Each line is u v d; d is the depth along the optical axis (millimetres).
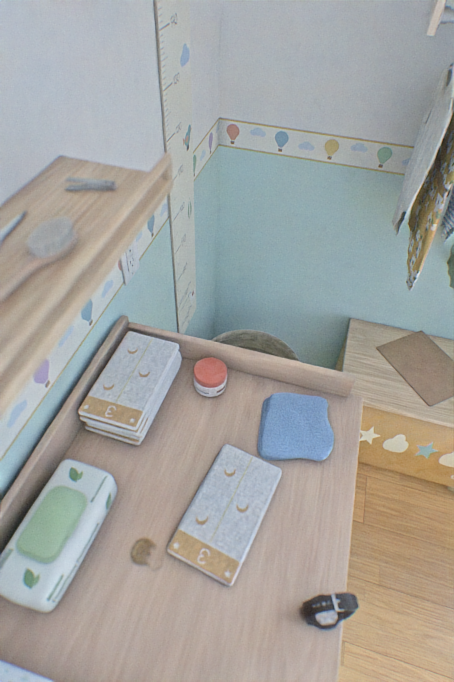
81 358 817
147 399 777
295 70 1165
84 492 669
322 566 668
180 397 866
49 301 376
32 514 645
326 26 1080
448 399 1449
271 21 1104
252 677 576
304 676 578
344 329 1773
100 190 553
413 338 1622
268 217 1503
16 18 488
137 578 649
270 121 1276
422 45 1054
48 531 623
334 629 614
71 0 568
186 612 622
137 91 790
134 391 787
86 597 630
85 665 579
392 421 1480
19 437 681
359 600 1439
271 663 586
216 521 693
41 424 734
